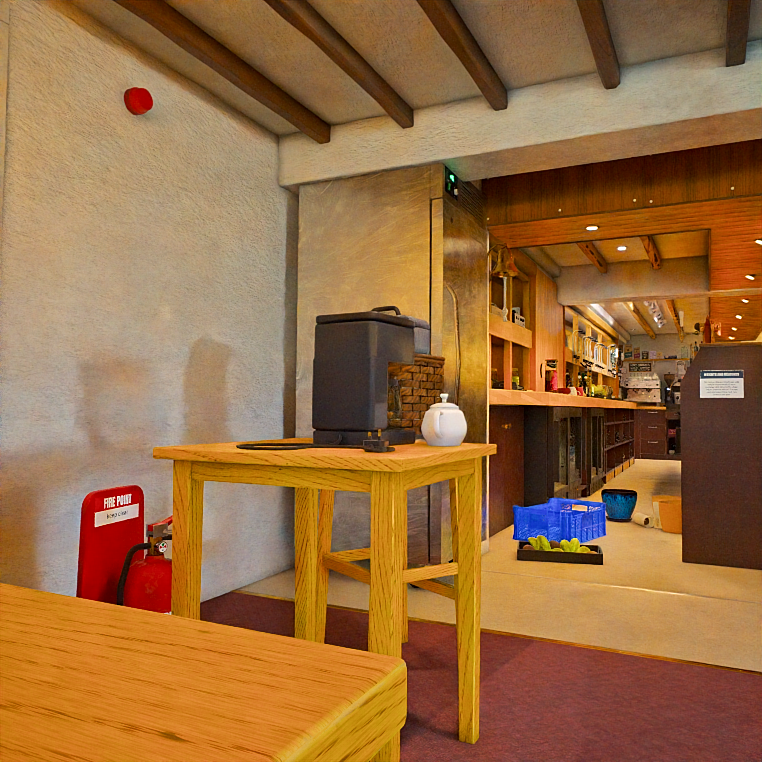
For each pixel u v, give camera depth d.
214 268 2.954
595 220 3.736
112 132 2.457
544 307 5.962
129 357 2.516
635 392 11.718
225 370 3.017
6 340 2.075
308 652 0.247
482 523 3.529
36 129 2.181
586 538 4.282
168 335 2.697
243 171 3.150
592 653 2.296
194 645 0.253
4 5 2.061
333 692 0.212
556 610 2.784
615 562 3.674
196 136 2.858
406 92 2.920
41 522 2.180
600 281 6.289
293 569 3.447
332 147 3.268
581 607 2.829
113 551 1.699
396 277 3.140
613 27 2.412
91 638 0.259
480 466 1.720
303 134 3.345
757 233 3.975
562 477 5.418
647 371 12.036
